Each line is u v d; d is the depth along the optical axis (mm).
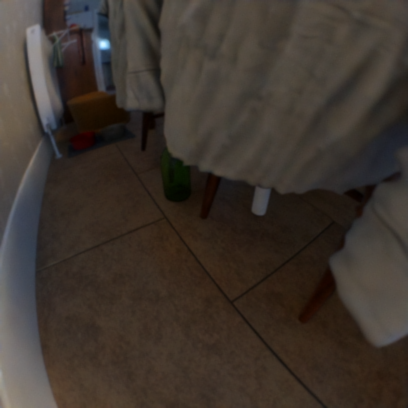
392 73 73
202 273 399
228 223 514
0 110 350
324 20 77
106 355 259
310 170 181
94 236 470
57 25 936
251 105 169
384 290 89
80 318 304
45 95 717
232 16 122
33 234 437
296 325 306
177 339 294
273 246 453
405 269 75
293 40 103
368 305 98
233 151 222
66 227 492
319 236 475
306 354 263
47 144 871
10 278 253
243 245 457
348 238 128
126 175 709
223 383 238
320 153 156
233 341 292
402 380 167
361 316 101
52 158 894
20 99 531
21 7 323
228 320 321
